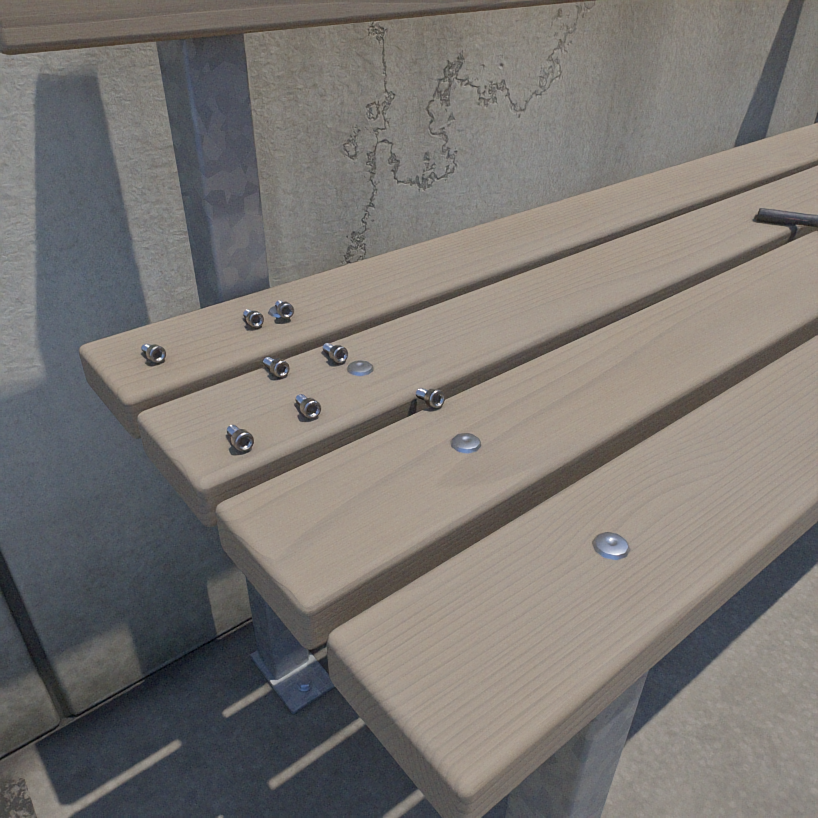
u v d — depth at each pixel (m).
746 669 0.769
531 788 0.397
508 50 0.676
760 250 0.595
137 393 0.399
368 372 0.417
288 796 0.655
